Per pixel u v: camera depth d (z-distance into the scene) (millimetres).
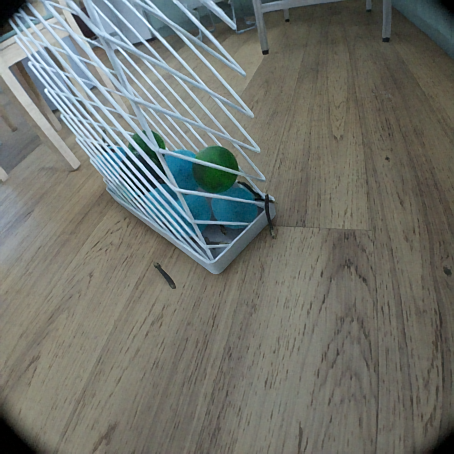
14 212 753
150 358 357
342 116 671
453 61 787
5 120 1445
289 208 490
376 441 236
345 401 271
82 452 283
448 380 253
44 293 489
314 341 324
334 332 325
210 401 303
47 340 412
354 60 936
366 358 295
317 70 934
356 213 445
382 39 1031
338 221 443
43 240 611
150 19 2403
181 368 338
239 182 426
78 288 477
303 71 956
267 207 447
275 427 270
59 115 1418
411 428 234
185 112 933
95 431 301
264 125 730
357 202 461
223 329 363
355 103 704
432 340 287
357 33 1193
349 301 347
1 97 3596
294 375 303
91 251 540
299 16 1782
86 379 353
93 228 592
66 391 345
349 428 252
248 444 264
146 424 298
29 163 1011
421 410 243
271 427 271
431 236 380
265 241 451
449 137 523
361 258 386
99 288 465
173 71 246
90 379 352
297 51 1153
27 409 333
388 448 228
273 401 289
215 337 357
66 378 359
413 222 405
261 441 263
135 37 2532
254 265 423
